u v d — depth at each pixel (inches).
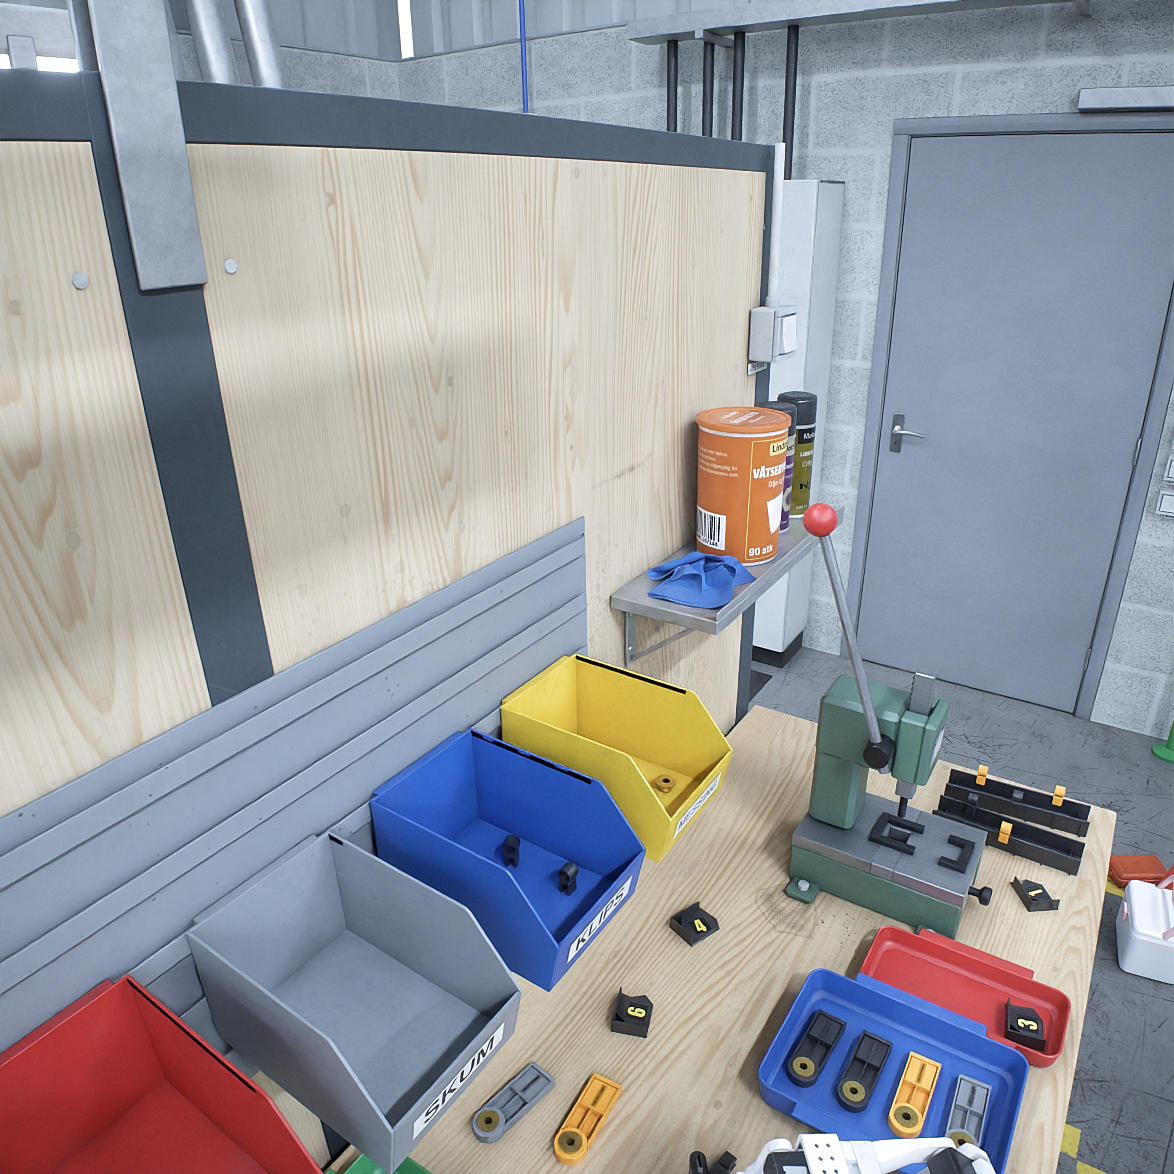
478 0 145.21
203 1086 23.96
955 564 128.87
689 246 44.37
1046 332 110.79
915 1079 36.42
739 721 66.72
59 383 20.15
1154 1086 71.43
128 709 23.56
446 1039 27.79
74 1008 23.23
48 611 21.11
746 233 49.66
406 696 33.05
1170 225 98.77
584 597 42.00
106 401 21.23
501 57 140.77
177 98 20.65
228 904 27.04
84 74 18.89
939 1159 24.46
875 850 46.05
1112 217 101.91
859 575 137.91
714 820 53.80
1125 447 110.21
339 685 29.48
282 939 29.43
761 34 116.91
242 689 26.68
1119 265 103.34
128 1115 25.09
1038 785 111.41
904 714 43.12
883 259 118.59
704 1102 36.40
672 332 44.81
